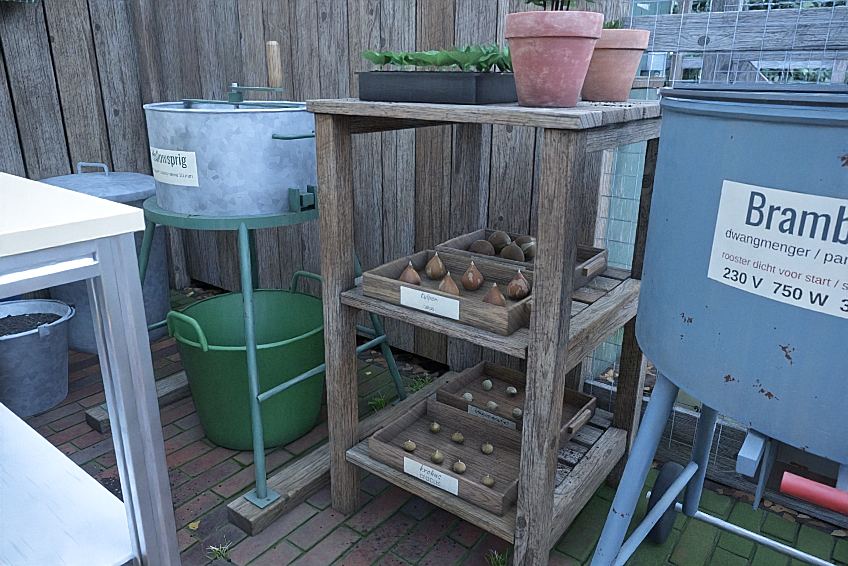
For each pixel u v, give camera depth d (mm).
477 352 1776
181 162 1263
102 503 981
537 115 803
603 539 820
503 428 1254
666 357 714
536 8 1419
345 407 1221
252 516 1236
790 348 570
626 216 1811
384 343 1584
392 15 1663
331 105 1018
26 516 951
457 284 1163
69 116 2201
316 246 2082
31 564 860
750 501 1361
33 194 811
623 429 1340
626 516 799
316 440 1563
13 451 1111
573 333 972
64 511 962
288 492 1307
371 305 1093
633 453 783
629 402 1315
